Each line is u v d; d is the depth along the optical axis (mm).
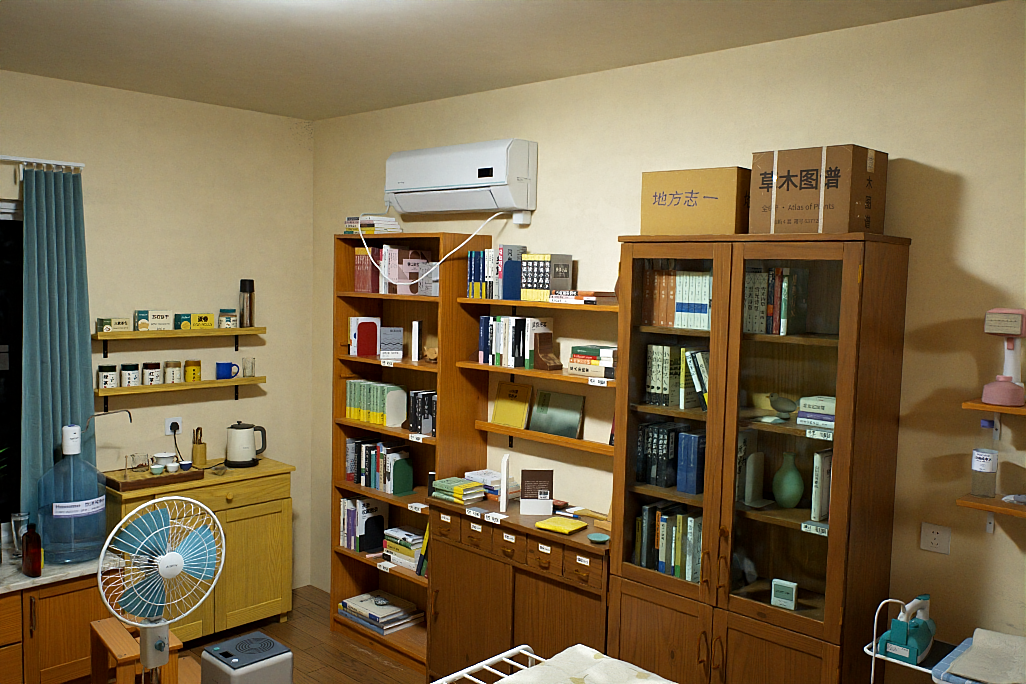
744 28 2905
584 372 3465
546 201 3790
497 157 3703
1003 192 2578
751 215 2816
